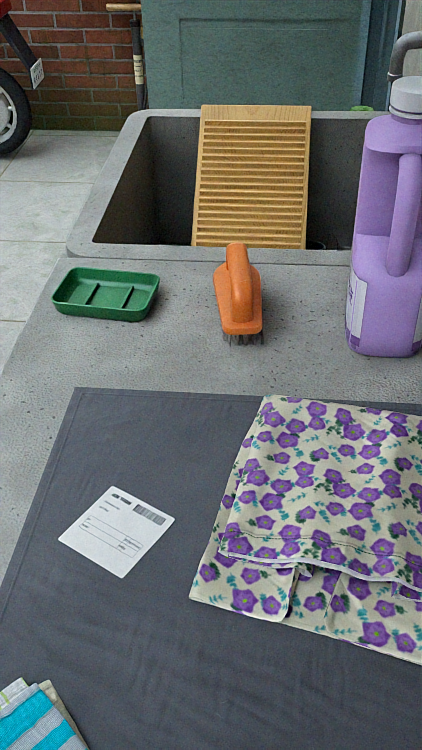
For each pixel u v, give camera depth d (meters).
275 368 0.875
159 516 0.705
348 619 0.612
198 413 0.817
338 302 0.978
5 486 0.742
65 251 2.689
